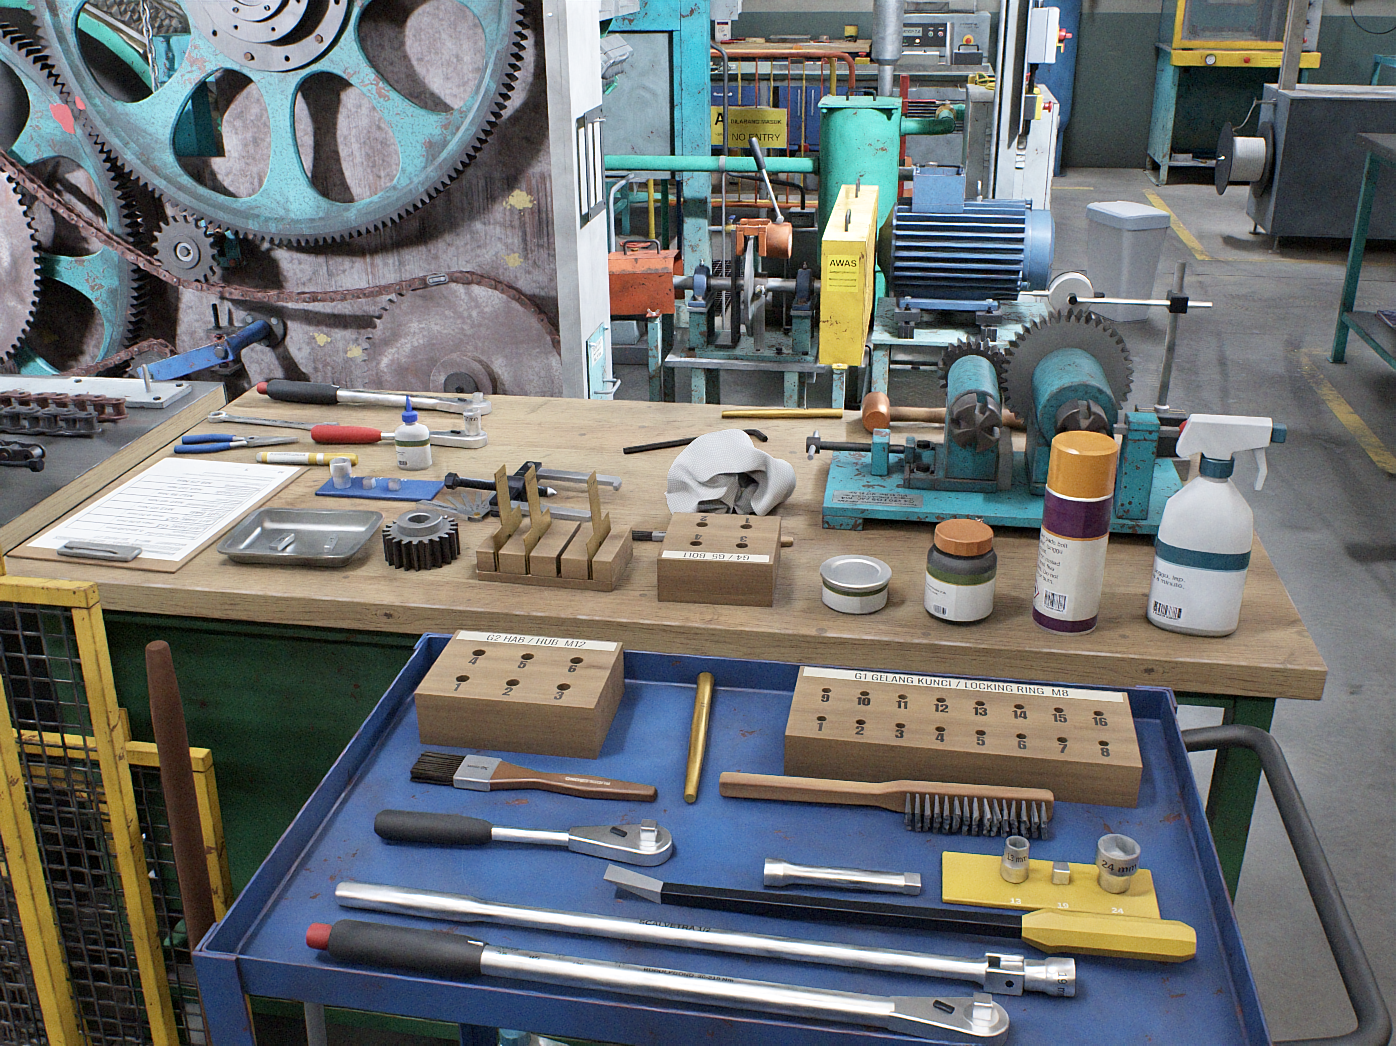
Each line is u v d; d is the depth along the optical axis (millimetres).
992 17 8982
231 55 3232
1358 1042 854
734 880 1062
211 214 3416
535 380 3380
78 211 3433
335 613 1439
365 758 1223
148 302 3737
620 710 1299
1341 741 2652
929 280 4114
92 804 1523
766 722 1276
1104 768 1130
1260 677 1279
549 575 1444
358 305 3628
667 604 1408
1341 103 6358
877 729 1183
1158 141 8714
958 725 1187
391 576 1479
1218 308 5742
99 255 3542
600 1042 1698
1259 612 1372
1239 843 1406
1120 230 5368
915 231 4081
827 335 3623
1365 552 3462
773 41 9016
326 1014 1765
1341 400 4594
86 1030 1486
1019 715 1199
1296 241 6994
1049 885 1040
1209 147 9044
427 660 1373
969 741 1163
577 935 1005
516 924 1006
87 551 1522
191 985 1792
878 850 1094
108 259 3542
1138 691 1257
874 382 4157
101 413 1970
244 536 1556
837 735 1175
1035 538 1548
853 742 1167
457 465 1789
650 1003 939
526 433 1901
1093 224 5538
